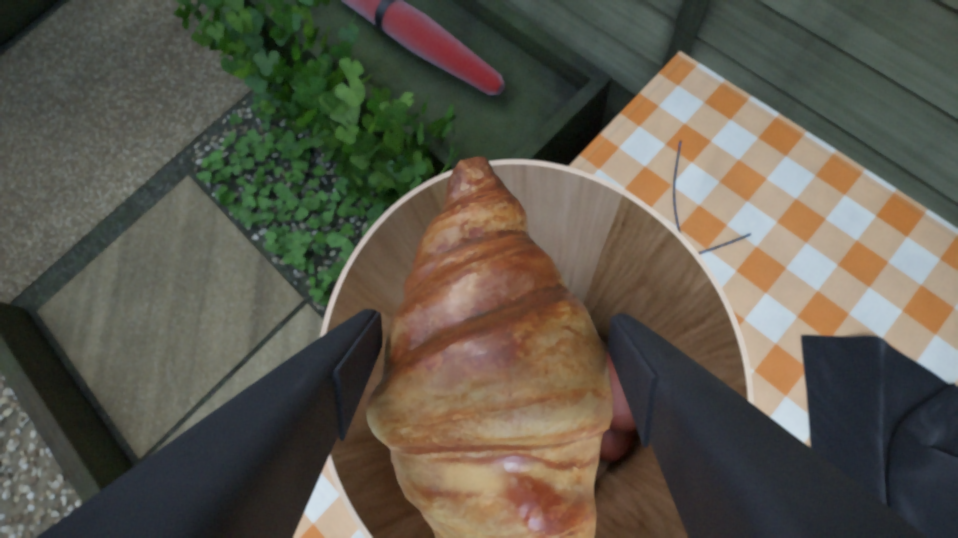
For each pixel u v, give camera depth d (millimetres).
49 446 1230
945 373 534
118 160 1653
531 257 136
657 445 100
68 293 1524
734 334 288
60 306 1513
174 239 1544
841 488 66
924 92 645
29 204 1636
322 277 1465
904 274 569
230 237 1527
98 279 1528
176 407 1385
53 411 1271
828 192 606
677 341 375
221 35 1174
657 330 407
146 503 62
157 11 1838
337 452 297
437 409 118
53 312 1509
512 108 1100
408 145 1025
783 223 600
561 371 120
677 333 371
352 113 1025
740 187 619
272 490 74
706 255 597
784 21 728
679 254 315
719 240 601
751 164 626
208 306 1466
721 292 295
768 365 554
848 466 510
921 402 527
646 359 111
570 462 129
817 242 589
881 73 681
